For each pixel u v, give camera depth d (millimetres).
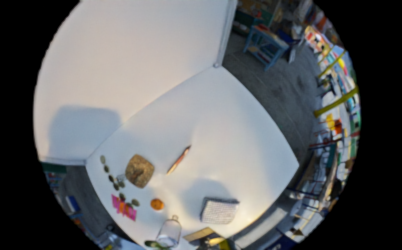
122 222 266
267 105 1454
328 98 1738
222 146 473
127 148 456
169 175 423
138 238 222
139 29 194
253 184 400
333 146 466
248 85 1571
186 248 226
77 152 288
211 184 410
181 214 347
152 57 322
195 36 349
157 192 387
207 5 220
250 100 558
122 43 195
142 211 333
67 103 143
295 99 1533
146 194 378
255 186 395
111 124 426
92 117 291
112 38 156
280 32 1450
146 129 495
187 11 219
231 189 398
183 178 420
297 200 551
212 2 211
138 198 363
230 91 575
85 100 216
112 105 351
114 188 357
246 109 538
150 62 335
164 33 262
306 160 1084
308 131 1287
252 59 1832
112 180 373
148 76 388
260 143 474
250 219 314
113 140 465
